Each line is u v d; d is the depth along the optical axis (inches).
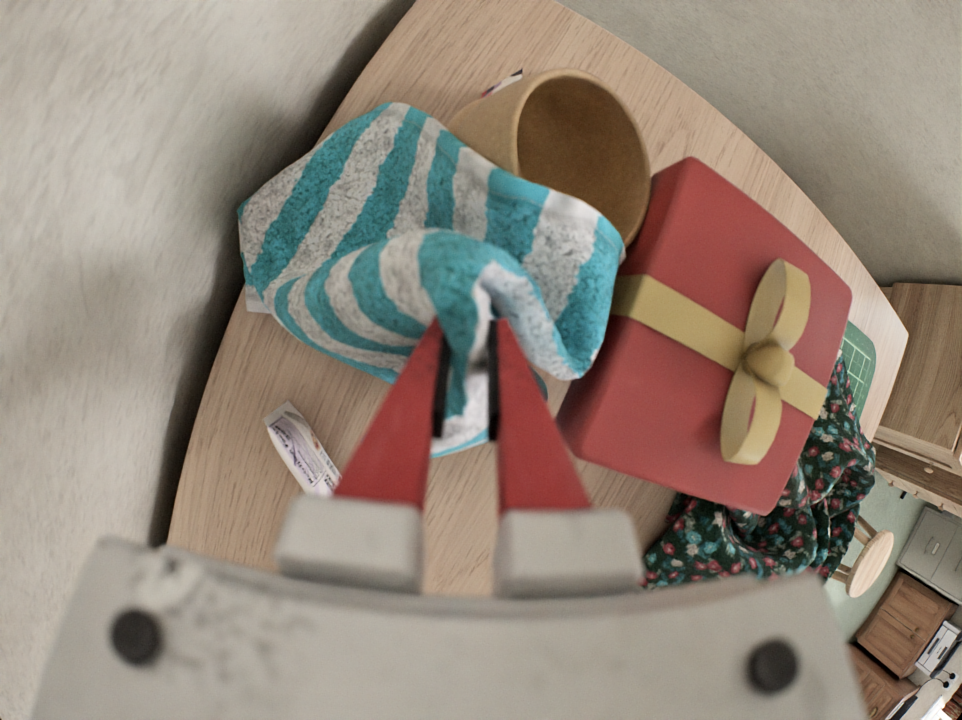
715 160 9.90
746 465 6.82
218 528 9.68
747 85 27.78
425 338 3.47
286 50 6.41
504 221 5.69
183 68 4.23
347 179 7.93
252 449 9.51
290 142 9.07
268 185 7.92
